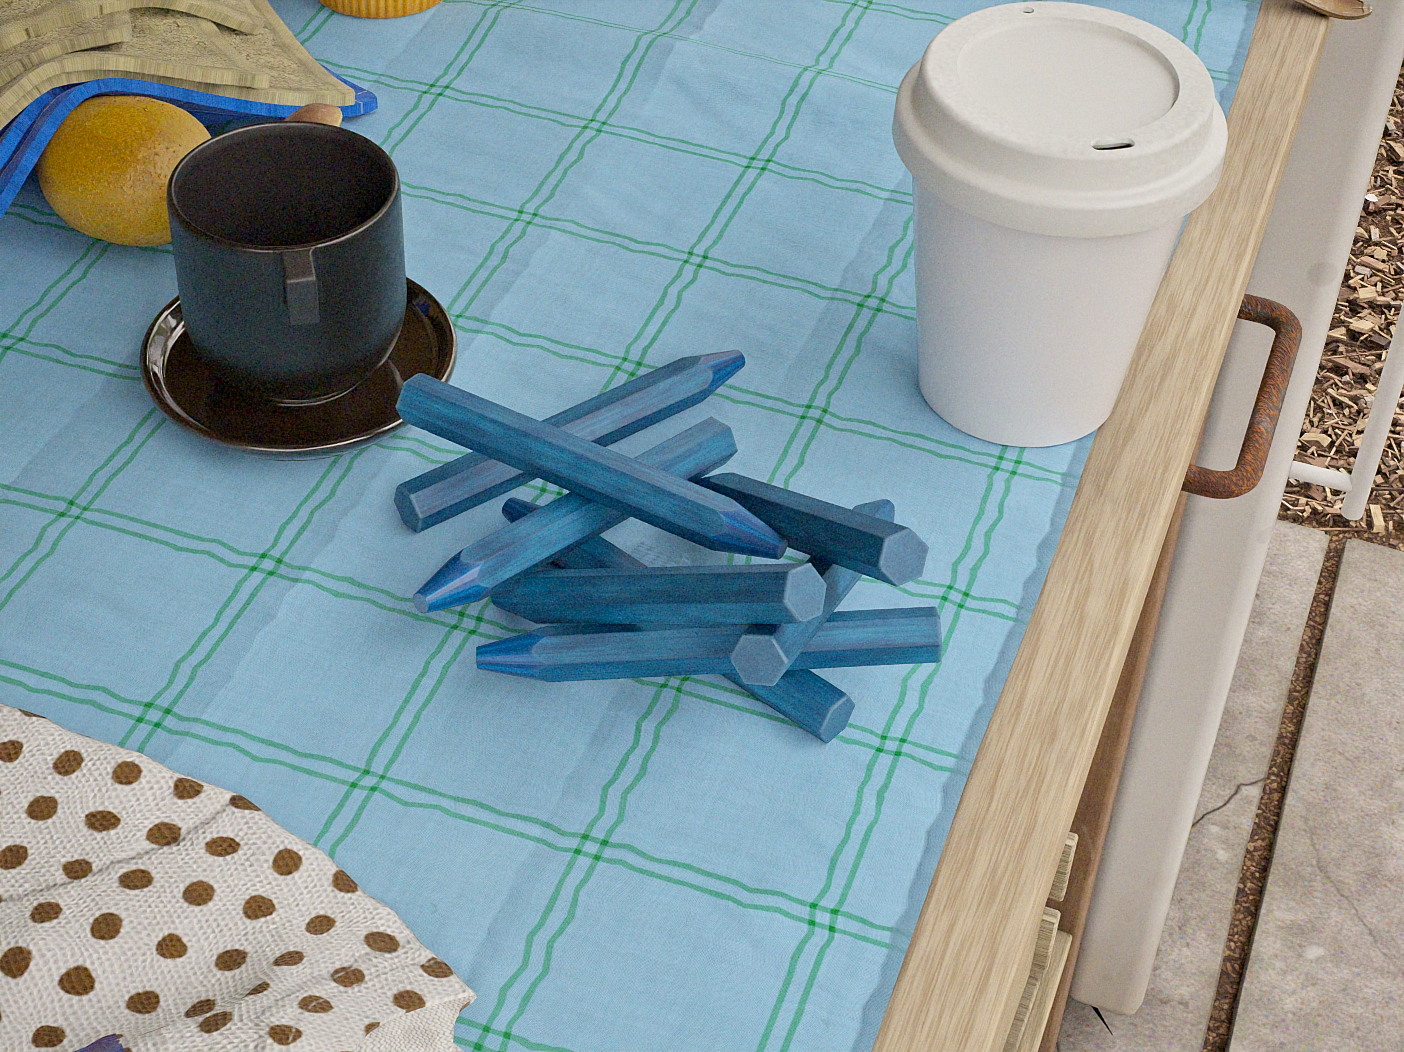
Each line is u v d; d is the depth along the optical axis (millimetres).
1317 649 1911
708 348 721
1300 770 1791
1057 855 598
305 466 674
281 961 535
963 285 654
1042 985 1383
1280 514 2027
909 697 615
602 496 622
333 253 639
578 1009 540
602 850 574
